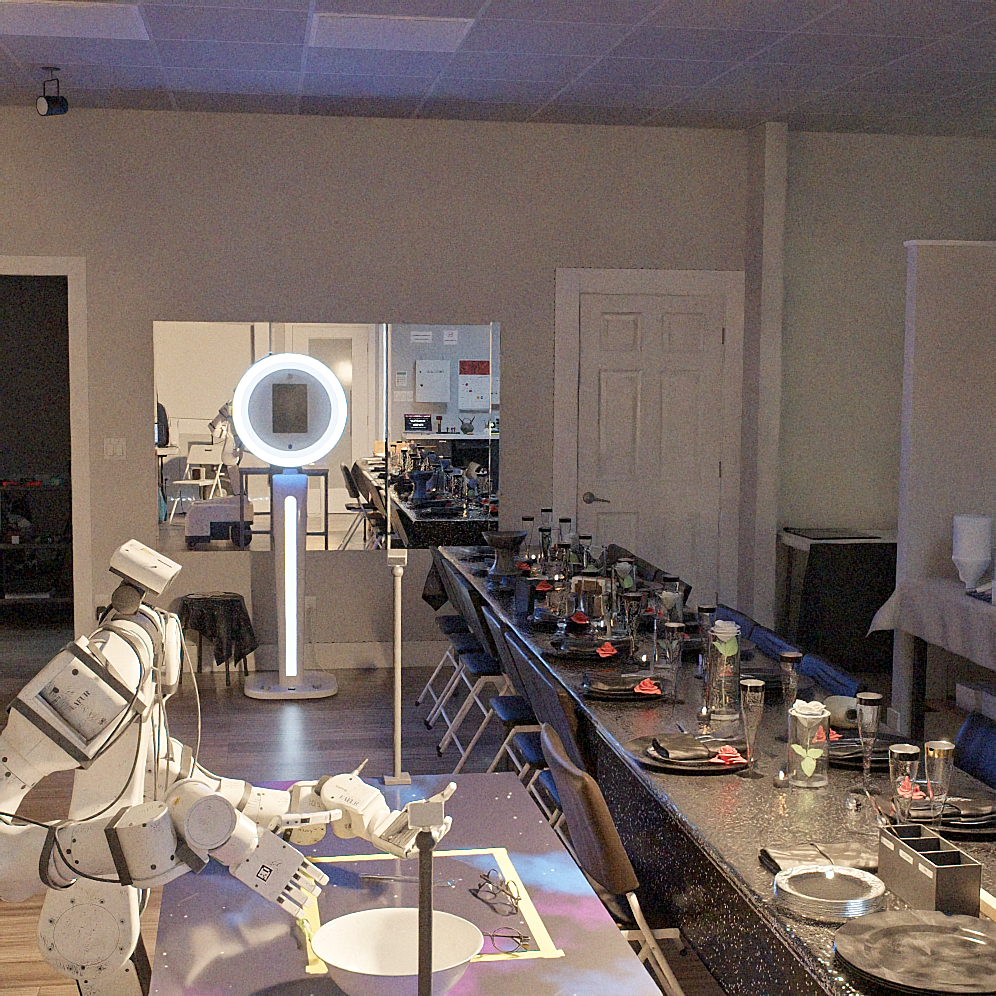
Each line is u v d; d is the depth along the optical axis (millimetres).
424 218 8020
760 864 2895
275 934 2498
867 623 7965
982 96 7111
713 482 8416
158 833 2039
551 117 7862
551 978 2333
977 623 5878
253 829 2129
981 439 6608
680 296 8280
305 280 7956
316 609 8139
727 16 5475
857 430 8514
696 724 3987
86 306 7781
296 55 6271
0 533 10558
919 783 3420
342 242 7966
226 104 7539
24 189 7693
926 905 2616
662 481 8376
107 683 2205
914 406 6544
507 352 8161
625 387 8285
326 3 5327
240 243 7886
